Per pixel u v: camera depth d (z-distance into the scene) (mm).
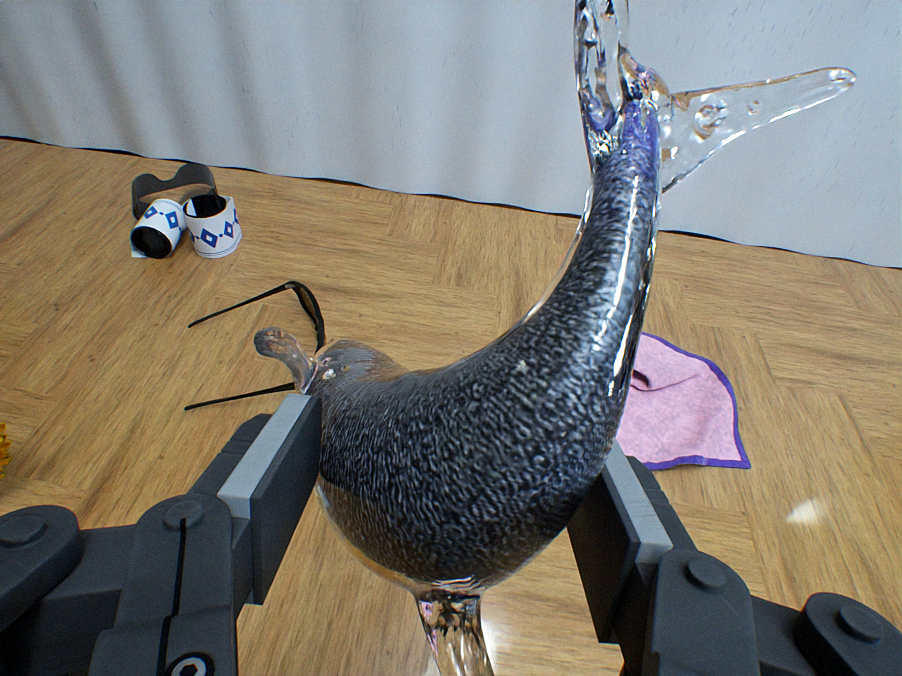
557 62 615
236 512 76
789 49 570
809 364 586
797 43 564
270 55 652
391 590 381
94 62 696
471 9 589
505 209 762
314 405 104
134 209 662
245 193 737
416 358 544
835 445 507
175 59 671
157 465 435
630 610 76
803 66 578
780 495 463
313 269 632
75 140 785
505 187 753
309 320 570
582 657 360
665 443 490
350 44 635
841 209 689
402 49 624
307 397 106
